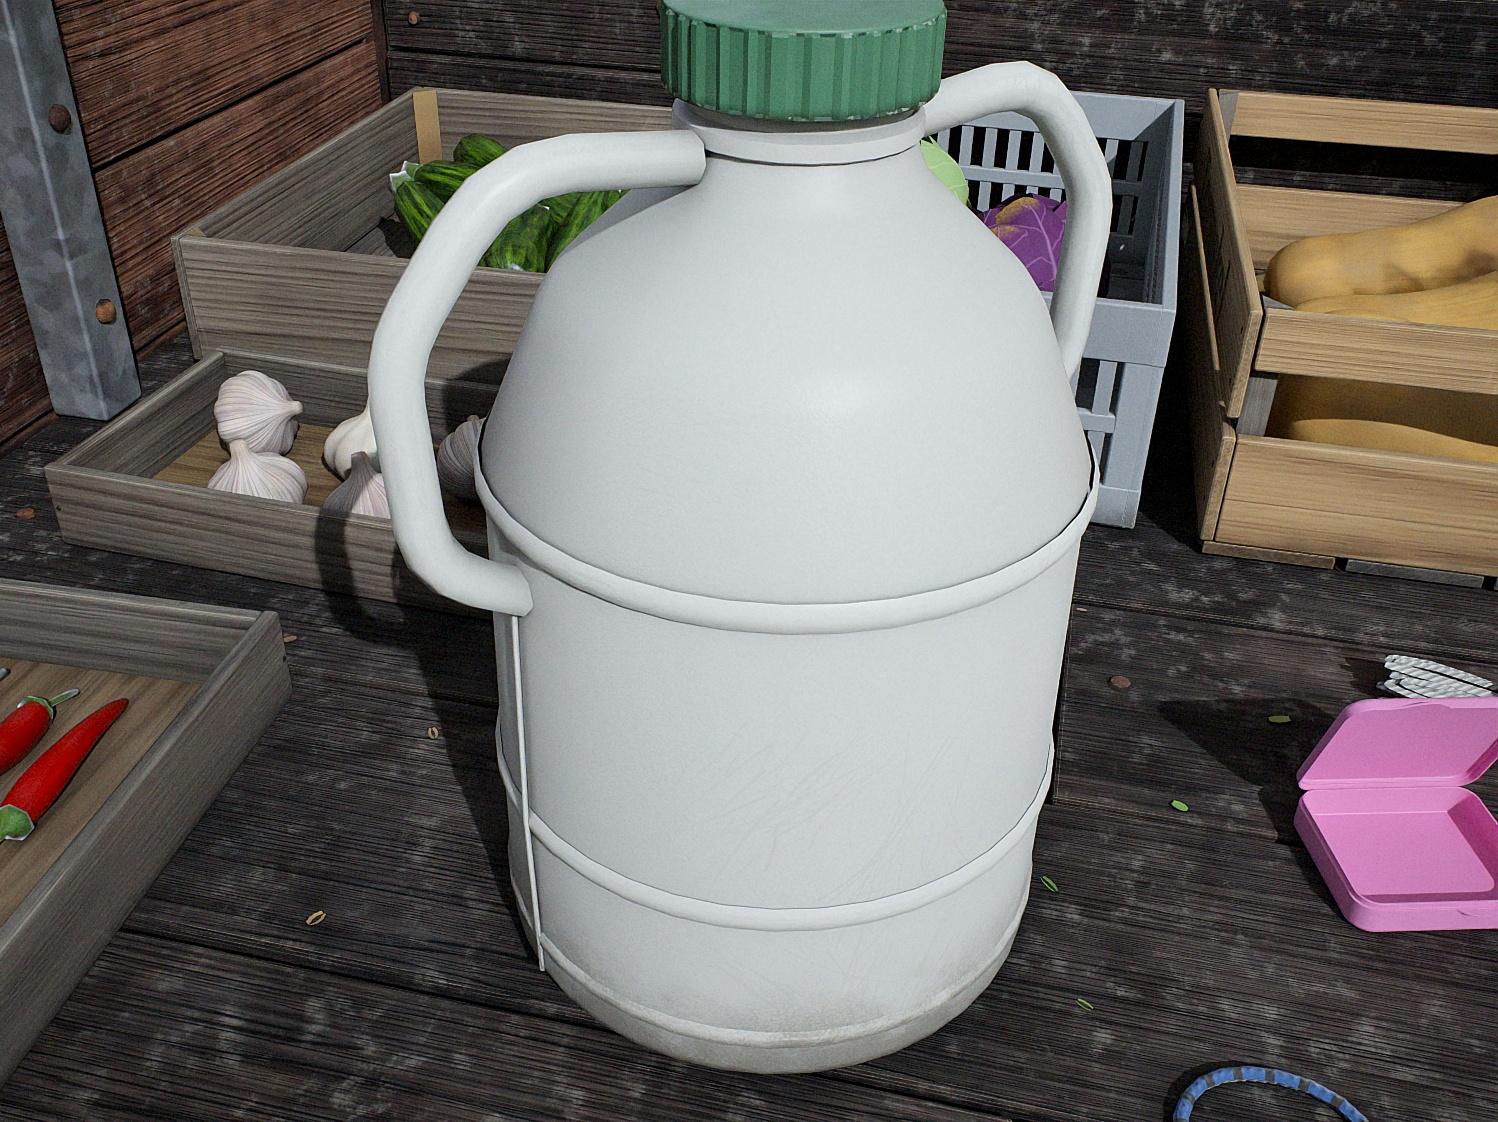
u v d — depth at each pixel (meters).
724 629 0.404
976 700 0.439
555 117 1.243
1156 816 0.640
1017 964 0.563
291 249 0.923
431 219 1.073
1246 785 0.657
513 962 0.559
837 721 0.421
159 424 0.857
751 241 0.400
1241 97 1.109
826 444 0.391
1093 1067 0.523
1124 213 1.173
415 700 0.694
